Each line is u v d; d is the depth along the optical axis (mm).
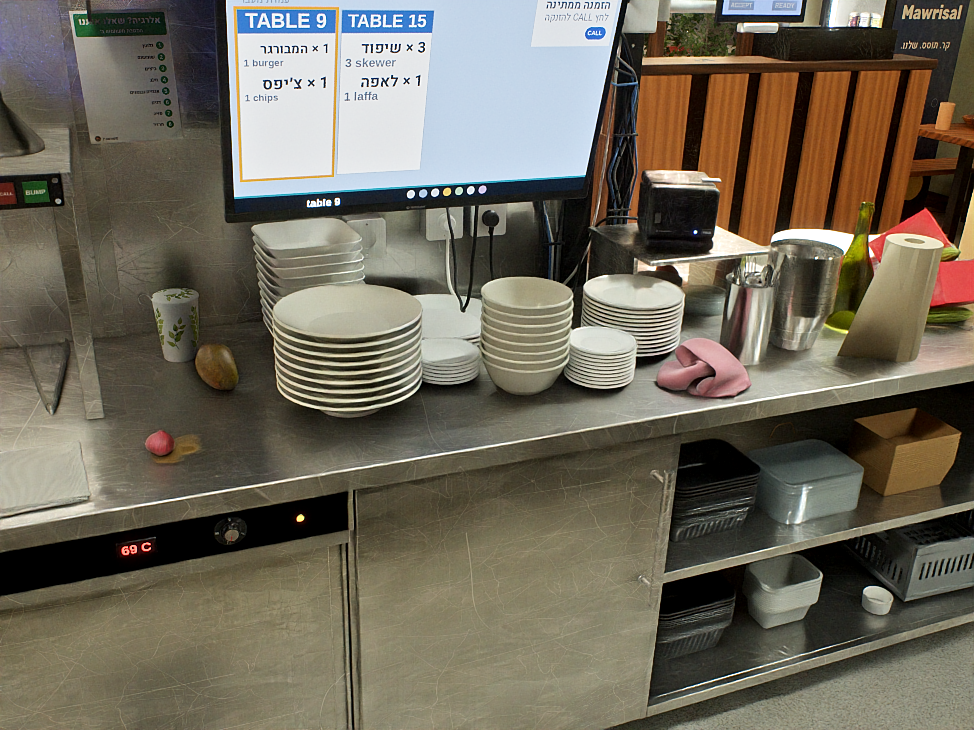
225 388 1748
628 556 1848
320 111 1480
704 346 1851
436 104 1544
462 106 1563
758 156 4430
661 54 6143
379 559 1627
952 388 2787
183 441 1580
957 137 5423
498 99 1579
